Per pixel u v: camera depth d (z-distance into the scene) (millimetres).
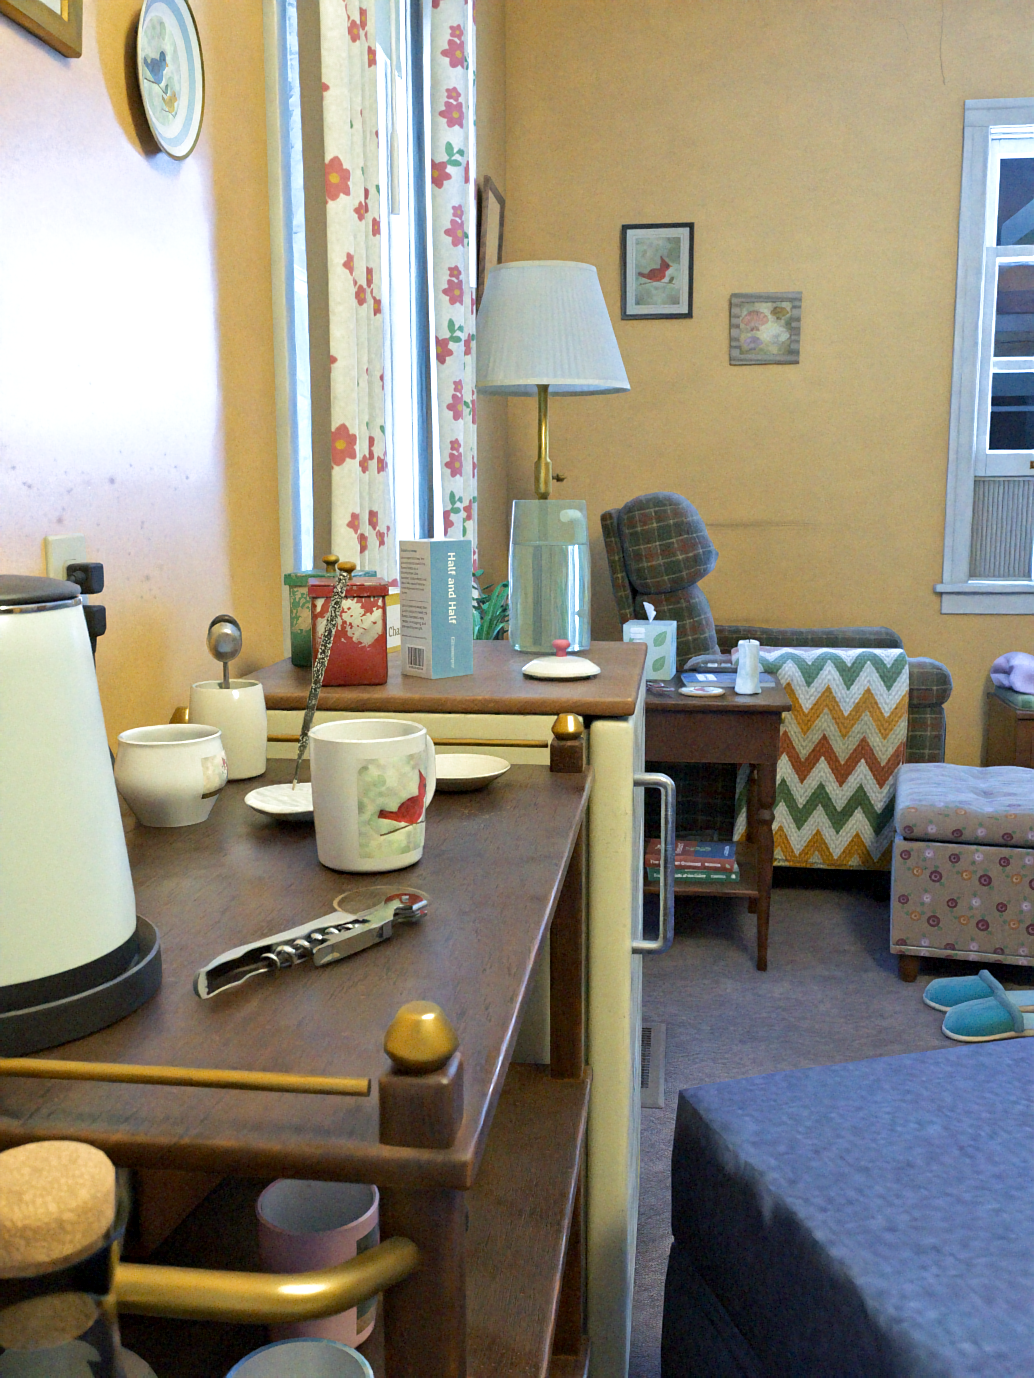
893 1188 1016
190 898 839
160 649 1370
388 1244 518
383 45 2339
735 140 3833
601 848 1285
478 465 3490
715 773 3196
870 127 3779
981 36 3703
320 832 895
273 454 1739
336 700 1295
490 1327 884
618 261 3931
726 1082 1202
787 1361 992
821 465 3947
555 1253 969
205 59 1471
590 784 1176
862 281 3849
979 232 3773
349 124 1634
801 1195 1007
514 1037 642
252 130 1634
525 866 907
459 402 2526
